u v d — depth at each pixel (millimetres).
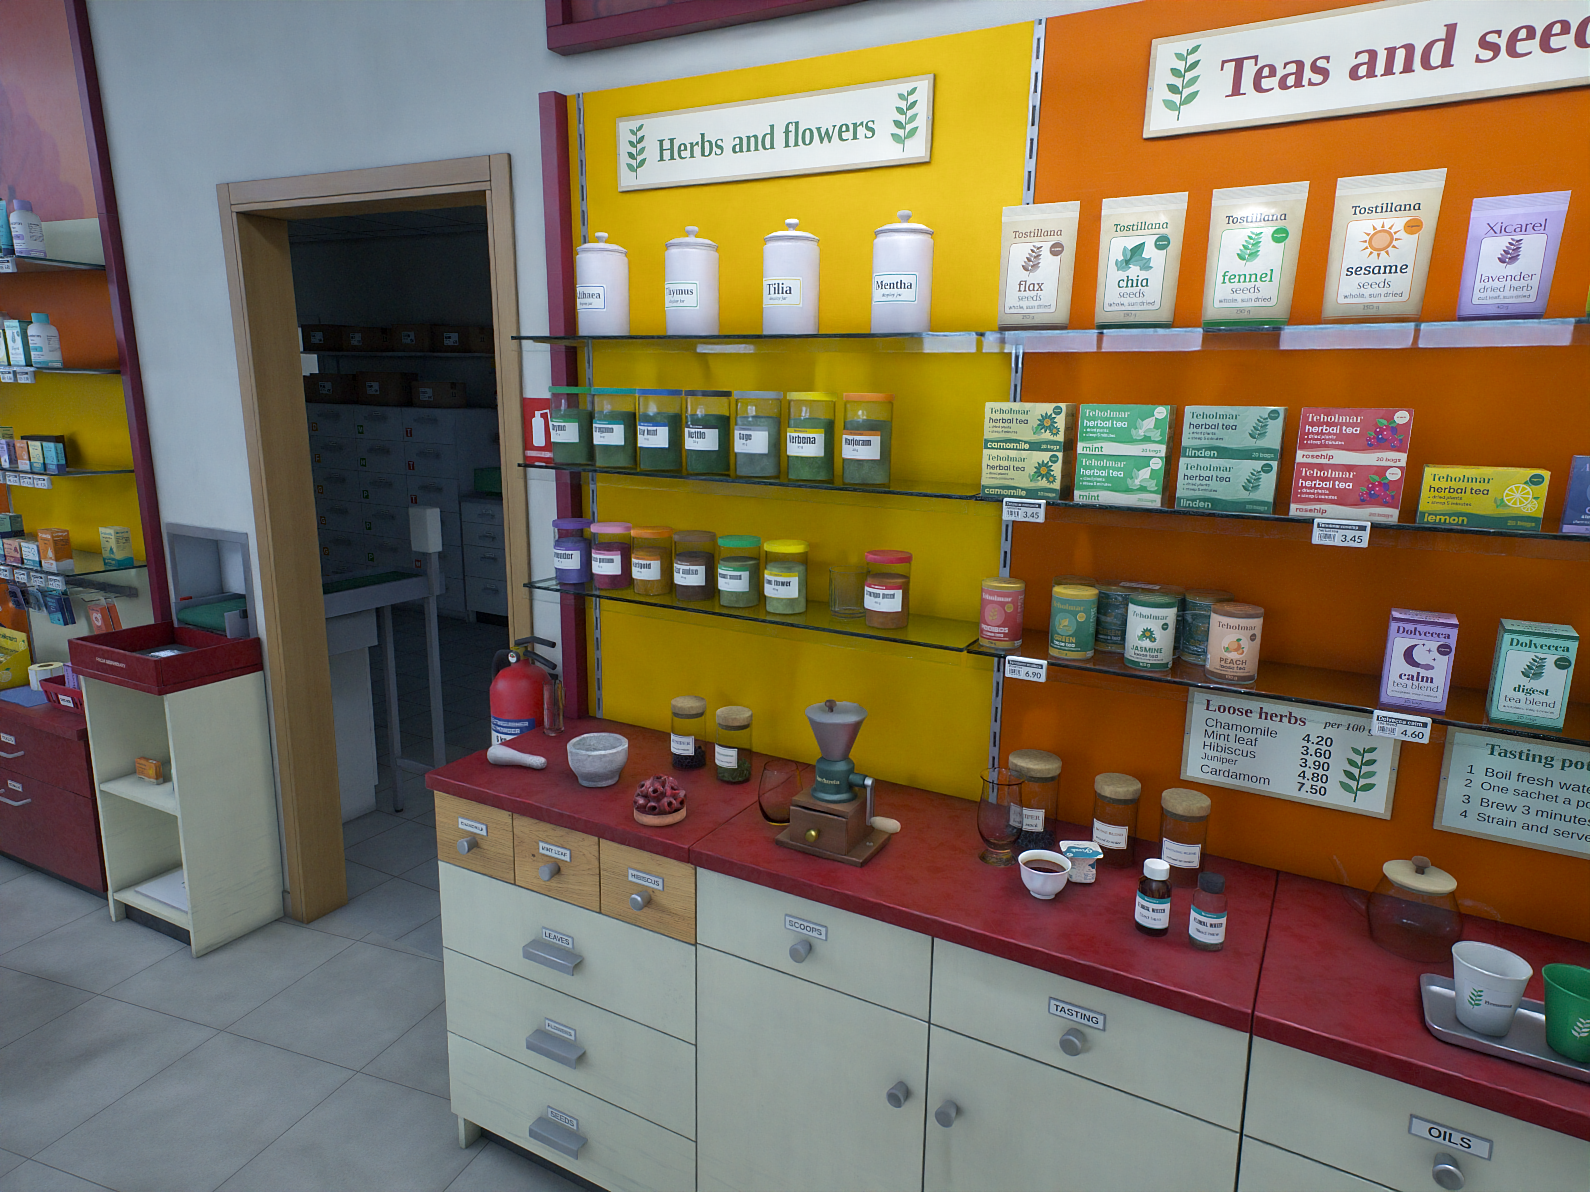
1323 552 1577
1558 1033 1243
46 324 2922
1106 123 1621
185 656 2845
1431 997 1353
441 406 6927
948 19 1737
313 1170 2204
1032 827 1724
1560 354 1399
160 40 2753
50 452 2973
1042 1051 1493
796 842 1724
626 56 2061
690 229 1886
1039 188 1688
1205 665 1547
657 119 2014
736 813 1873
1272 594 1622
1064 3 1644
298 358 2915
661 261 2078
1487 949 1316
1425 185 1311
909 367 1854
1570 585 1438
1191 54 1541
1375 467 1366
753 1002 1751
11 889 3378
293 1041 2617
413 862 3562
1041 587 1805
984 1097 1556
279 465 2900
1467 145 1408
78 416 3299
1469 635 1505
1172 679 1526
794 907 1671
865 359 1894
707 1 1896
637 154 2052
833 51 1846
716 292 1904
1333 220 1364
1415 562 1521
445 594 7076
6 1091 2453
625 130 2055
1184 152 1574
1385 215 1327
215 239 2799
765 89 1898
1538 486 1287
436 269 7313
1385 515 1371
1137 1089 1431
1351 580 1565
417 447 6949
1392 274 1322
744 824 1827
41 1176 2201
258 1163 2224
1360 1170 1303
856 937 1620
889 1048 1627
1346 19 1443
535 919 1989
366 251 7626
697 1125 1869
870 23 1804
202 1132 2314
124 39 2825
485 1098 2162
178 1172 2204
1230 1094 1367
